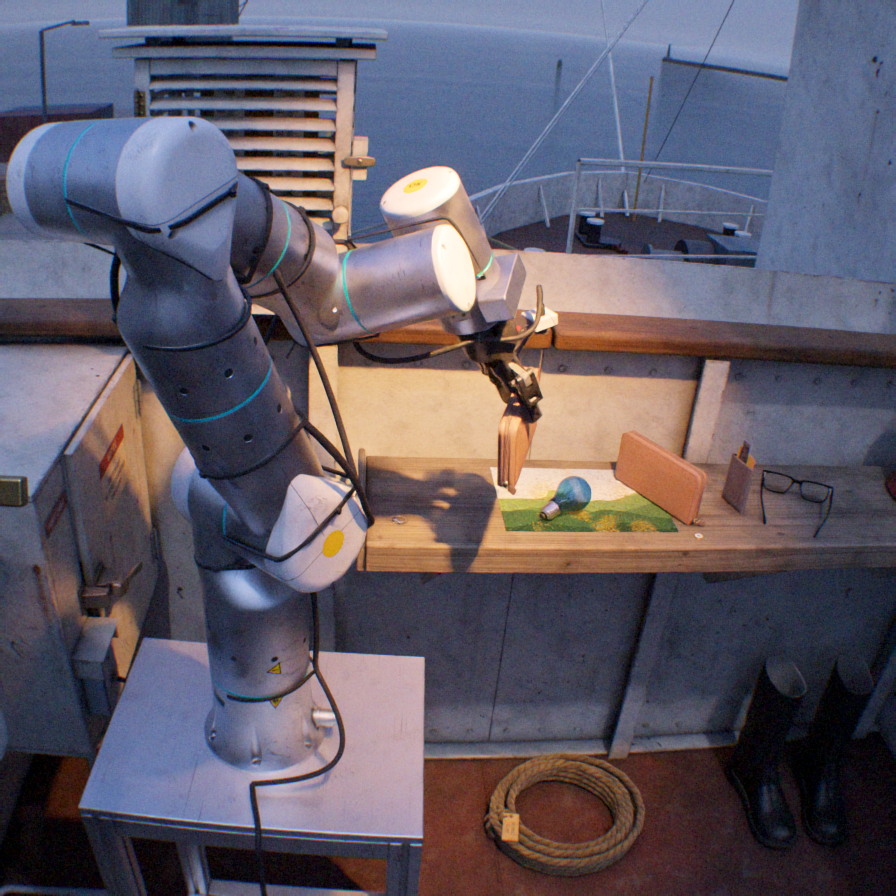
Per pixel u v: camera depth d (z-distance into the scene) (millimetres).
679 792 1950
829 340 1582
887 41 2109
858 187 2326
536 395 1123
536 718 2044
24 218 633
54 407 1248
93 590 1236
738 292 1719
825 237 2533
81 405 1259
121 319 653
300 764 1038
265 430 738
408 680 1193
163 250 599
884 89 2150
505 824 1776
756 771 1887
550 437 1677
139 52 1114
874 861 1742
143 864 1669
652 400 1654
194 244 598
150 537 1612
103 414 1288
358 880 1693
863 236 2312
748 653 1998
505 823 1778
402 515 1418
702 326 1586
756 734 1864
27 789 1803
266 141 1211
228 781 1003
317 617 999
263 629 933
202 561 918
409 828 962
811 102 2576
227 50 1124
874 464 1764
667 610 1823
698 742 2091
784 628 1969
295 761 1033
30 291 1602
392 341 1489
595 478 1568
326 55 1139
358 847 965
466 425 1653
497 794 1855
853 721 1810
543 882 1712
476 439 1669
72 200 588
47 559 1084
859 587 1929
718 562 1369
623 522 1439
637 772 2007
